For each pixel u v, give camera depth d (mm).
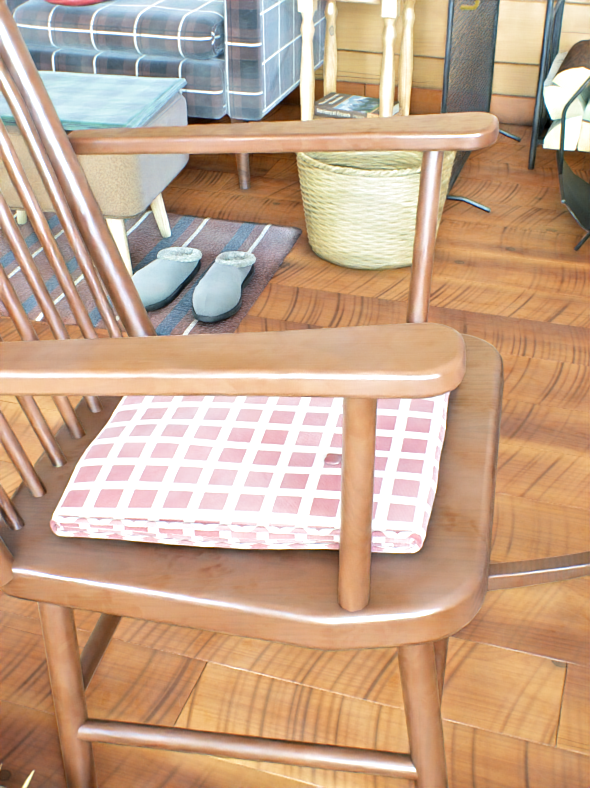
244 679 1354
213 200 2768
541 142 2951
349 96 2849
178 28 2615
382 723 1292
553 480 1715
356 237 2345
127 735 1016
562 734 1277
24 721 1297
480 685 1344
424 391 683
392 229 2327
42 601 960
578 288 2314
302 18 2619
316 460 986
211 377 712
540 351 2077
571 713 1304
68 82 2364
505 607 1464
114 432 1063
